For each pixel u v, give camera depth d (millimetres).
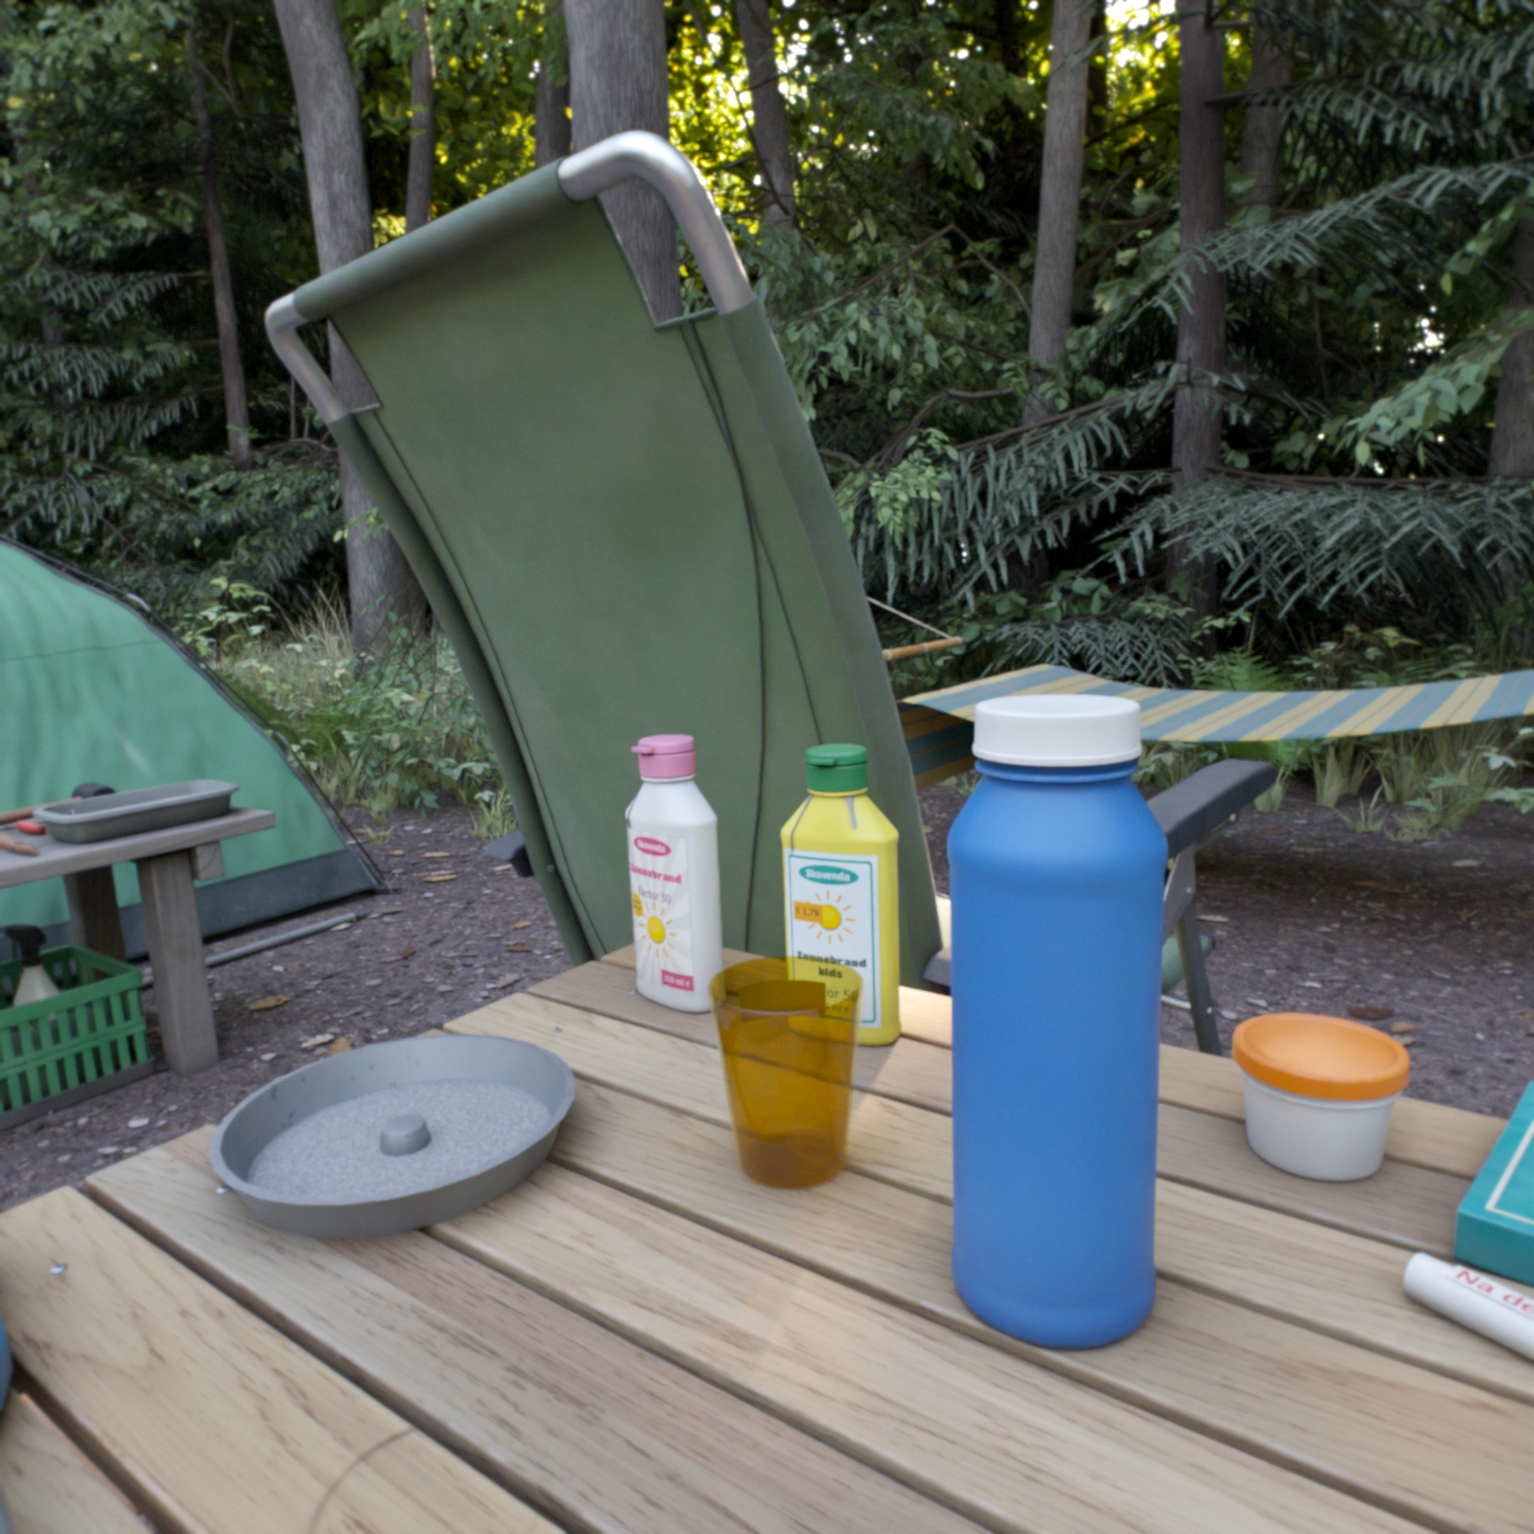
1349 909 2700
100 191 7746
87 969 2162
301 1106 548
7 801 2559
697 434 694
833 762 577
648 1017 659
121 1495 629
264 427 9363
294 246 9324
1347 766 4067
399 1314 400
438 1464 332
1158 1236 428
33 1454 342
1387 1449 323
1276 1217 437
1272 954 2416
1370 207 3585
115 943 2246
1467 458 4759
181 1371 376
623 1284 412
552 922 2839
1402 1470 315
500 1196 474
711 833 648
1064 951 341
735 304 595
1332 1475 317
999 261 8988
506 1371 369
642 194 3330
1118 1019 347
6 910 2471
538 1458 332
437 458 895
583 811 1011
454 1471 329
